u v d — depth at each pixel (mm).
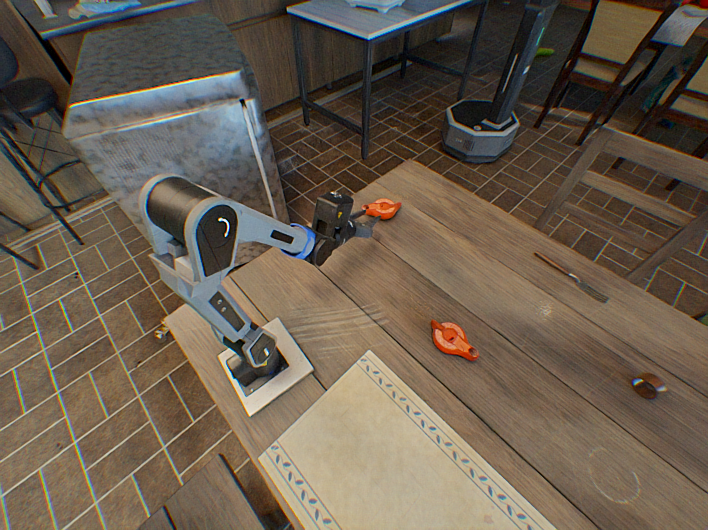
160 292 1648
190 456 1196
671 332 673
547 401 595
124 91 950
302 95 2403
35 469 1174
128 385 1361
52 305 1610
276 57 2369
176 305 1599
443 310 716
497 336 676
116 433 1247
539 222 1192
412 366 640
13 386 1363
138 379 1376
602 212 1949
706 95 1728
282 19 2234
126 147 1035
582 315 704
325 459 540
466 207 918
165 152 1100
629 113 2664
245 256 1669
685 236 904
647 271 1017
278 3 2148
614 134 911
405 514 493
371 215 904
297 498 508
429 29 3342
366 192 964
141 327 1528
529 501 504
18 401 1325
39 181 1887
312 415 583
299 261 808
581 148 2362
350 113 2723
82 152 991
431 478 521
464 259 803
